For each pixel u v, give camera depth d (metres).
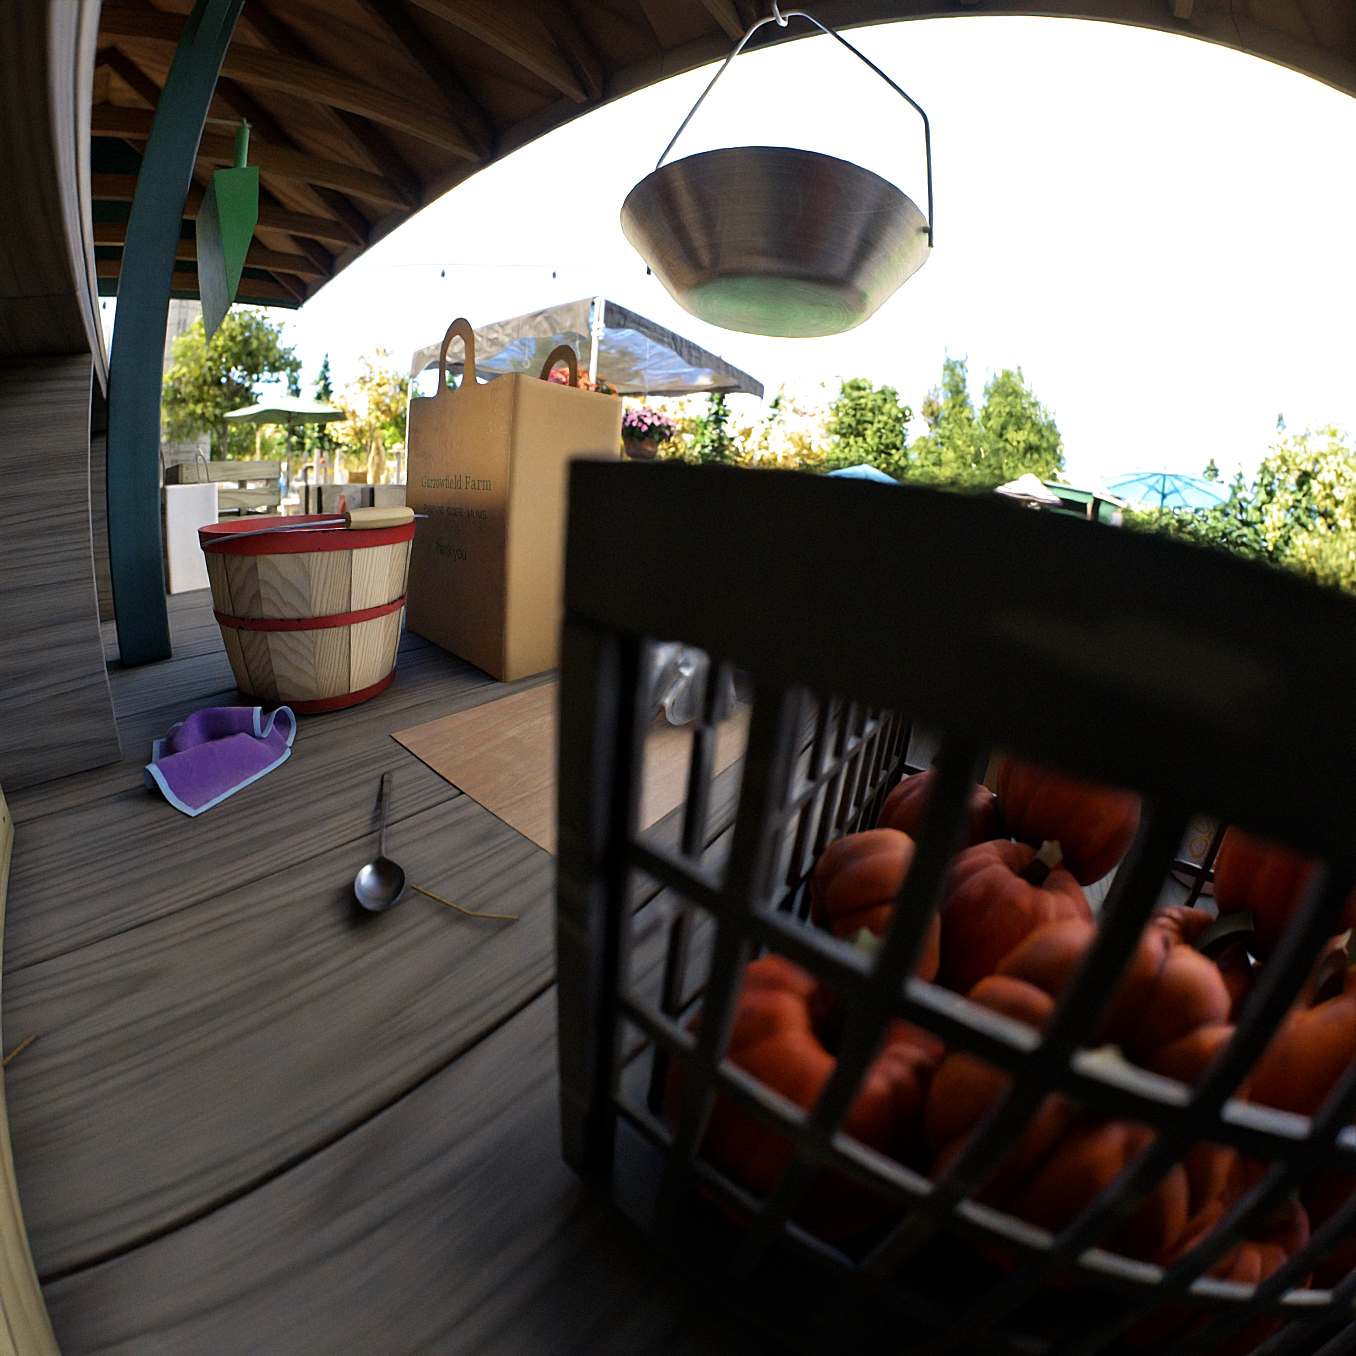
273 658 0.483
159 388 0.520
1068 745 0.051
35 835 0.231
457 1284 0.112
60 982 0.149
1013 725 0.055
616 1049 0.137
